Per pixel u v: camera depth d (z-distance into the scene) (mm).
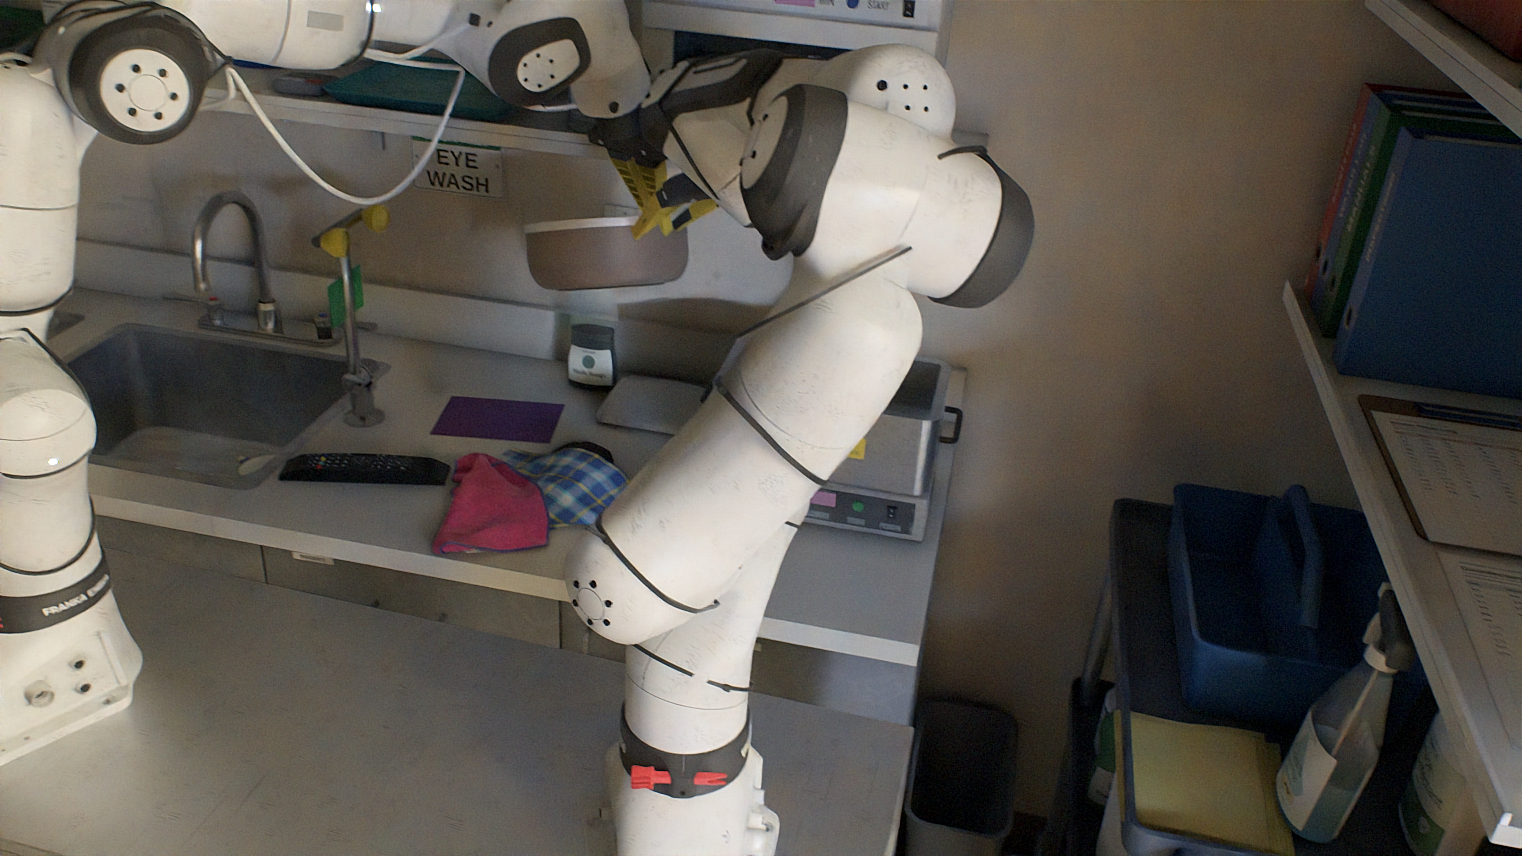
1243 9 1671
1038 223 1861
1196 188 1790
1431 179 1413
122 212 2197
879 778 1292
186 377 2149
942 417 1700
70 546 1247
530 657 1425
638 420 1925
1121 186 1811
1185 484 1804
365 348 2121
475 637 1450
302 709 1329
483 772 1265
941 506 1790
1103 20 1715
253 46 1171
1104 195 1822
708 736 1102
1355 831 1382
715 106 1111
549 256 1574
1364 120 1603
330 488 1734
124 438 2157
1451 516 1246
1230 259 1825
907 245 871
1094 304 1899
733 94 1075
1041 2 1721
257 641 1420
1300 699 1491
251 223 2045
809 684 1605
